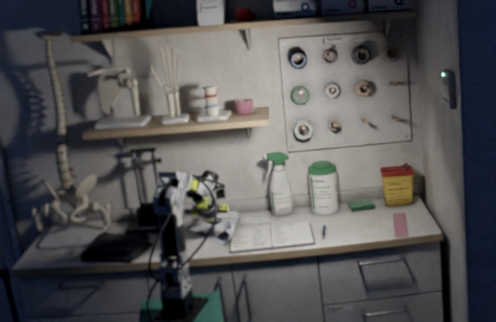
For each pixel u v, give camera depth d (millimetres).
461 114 2137
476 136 2157
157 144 2635
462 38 2104
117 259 2213
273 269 2341
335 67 2726
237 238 2421
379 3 2565
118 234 2432
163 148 2642
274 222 2602
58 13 2482
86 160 2580
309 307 2388
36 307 2174
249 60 2669
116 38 2311
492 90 2147
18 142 2509
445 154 2438
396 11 2569
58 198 2431
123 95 2580
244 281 2288
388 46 2705
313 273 2373
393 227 2516
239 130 2698
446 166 2436
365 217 2630
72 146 2560
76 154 2568
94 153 2584
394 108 2799
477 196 2186
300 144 2738
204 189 2226
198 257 2272
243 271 2319
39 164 2539
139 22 2383
